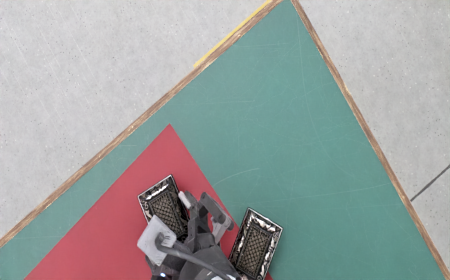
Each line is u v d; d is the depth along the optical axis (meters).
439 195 1.899
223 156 1.155
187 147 1.156
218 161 1.155
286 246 1.148
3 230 1.897
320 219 1.150
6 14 1.928
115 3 1.928
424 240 1.148
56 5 1.929
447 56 1.919
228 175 1.154
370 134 1.157
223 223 1.043
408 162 1.904
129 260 1.145
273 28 1.166
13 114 1.913
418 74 1.916
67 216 1.151
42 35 1.924
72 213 1.151
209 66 1.163
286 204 1.151
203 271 0.987
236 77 1.162
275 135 1.157
